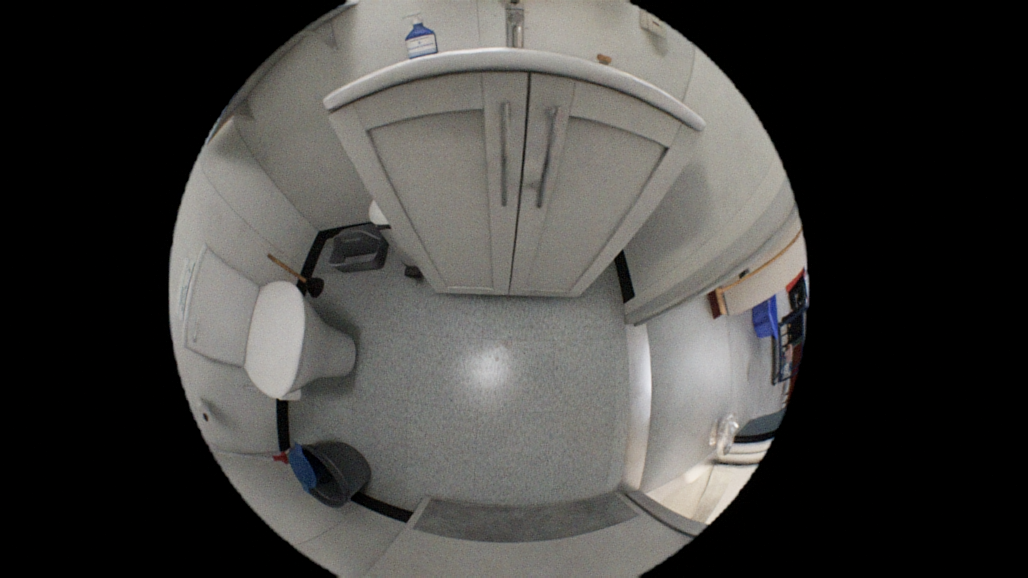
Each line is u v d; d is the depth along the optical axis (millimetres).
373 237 889
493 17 164
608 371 737
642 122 154
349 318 881
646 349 751
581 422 663
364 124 187
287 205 709
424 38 190
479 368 779
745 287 581
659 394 659
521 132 218
